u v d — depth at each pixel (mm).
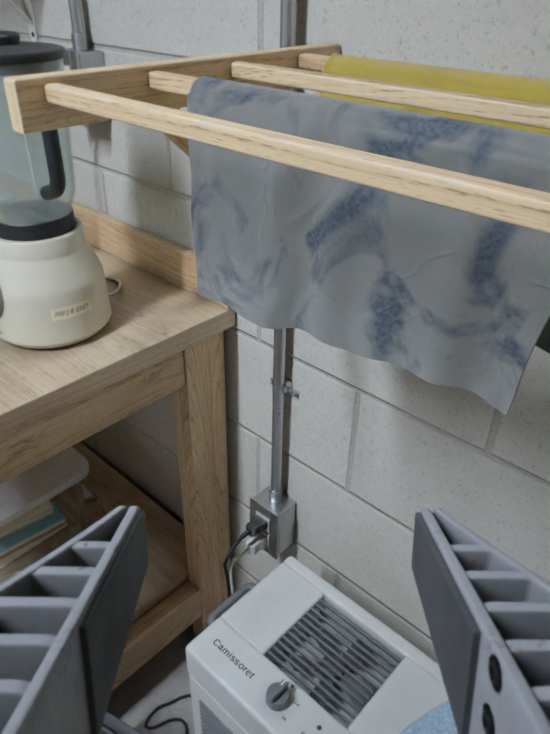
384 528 992
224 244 541
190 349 1019
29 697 68
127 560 105
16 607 86
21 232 827
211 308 1018
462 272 393
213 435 1156
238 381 1110
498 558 99
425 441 858
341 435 975
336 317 482
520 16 572
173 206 1041
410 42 653
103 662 90
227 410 1172
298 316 520
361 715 834
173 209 1044
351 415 941
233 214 519
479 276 390
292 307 517
